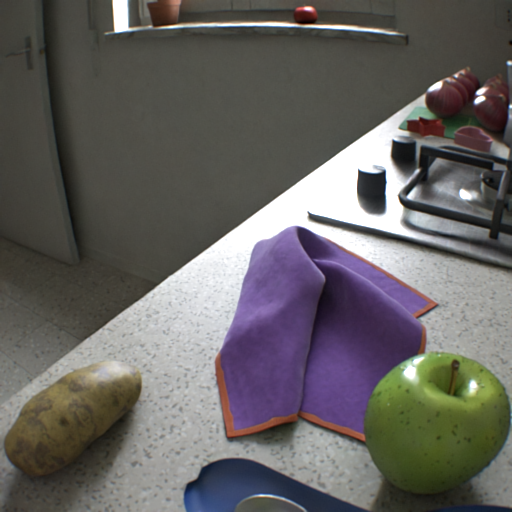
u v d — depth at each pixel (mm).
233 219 1685
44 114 1830
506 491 205
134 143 1781
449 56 1054
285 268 353
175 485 235
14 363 1629
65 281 2103
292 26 1215
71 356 325
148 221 1933
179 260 1936
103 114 1803
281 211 506
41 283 2095
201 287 395
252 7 1392
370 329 318
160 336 344
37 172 2027
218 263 425
